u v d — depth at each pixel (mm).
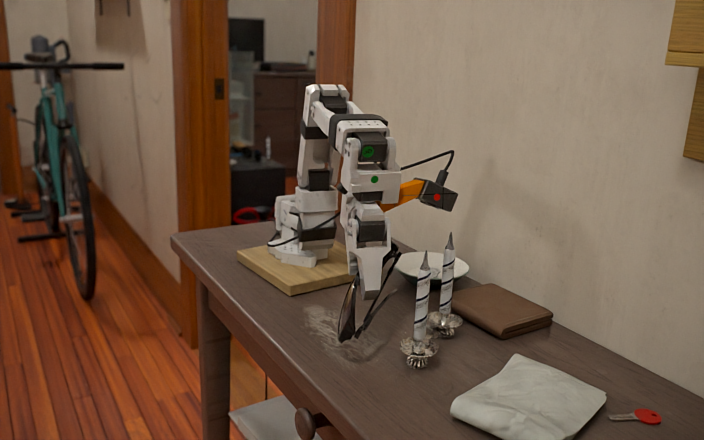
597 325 776
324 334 745
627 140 713
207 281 911
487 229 926
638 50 690
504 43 857
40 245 3324
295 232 945
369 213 685
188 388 2086
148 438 1828
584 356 719
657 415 607
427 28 994
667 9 657
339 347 716
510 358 707
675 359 692
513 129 860
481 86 904
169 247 2516
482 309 786
